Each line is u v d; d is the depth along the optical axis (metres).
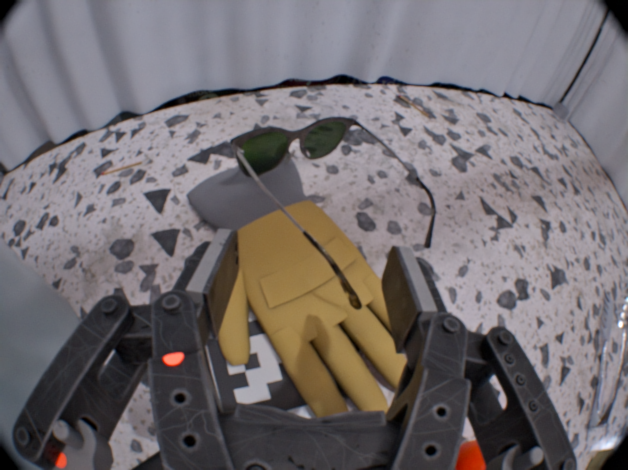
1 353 0.054
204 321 0.077
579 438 0.133
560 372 0.181
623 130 0.308
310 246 0.205
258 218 0.212
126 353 0.063
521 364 0.056
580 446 0.126
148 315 0.068
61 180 0.240
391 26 0.293
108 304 0.060
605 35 0.213
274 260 0.197
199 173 0.257
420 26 0.296
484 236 0.254
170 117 0.298
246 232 0.207
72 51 0.178
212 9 0.227
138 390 0.157
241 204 0.218
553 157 0.364
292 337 0.176
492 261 0.240
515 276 0.234
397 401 0.063
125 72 0.241
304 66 0.337
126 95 0.276
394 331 0.092
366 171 0.277
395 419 0.058
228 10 0.233
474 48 0.344
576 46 0.310
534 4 0.234
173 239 0.221
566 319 0.212
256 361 0.182
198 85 0.322
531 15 0.258
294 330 0.180
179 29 0.241
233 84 0.328
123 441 0.133
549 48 0.338
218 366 0.176
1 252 0.085
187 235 0.224
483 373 0.065
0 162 0.218
